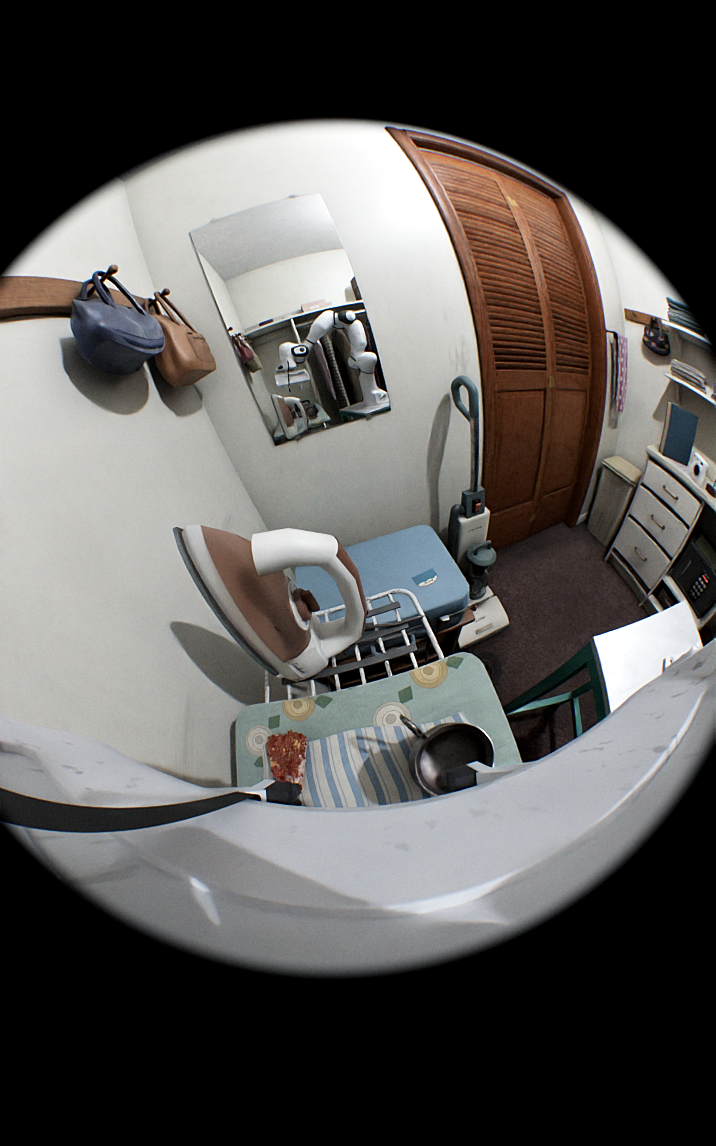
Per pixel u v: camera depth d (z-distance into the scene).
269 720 0.283
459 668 0.267
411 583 0.713
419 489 0.939
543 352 0.588
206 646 0.379
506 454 0.936
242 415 0.665
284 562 0.223
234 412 0.654
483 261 0.351
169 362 0.341
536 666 0.840
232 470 0.752
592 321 0.367
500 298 0.461
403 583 0.722
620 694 0.151
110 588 0.221
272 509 0.905
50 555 0.141
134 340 0.186
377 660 0.329
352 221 0.265
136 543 0.288
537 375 0.667
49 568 0.138
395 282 0.429
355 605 0.290
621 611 0.739
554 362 0.608
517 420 0.822
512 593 1.161
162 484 0.379
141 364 0.276
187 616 0.360
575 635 0.831
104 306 0.115
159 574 0.323
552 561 1.182
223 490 0.648
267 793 0.058
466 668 0.264
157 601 0.301
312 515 0.950
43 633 0.111
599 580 0.938
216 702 0.338
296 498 0.891
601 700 0.178
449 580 0.677
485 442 0.813
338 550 0.237
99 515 0.225
